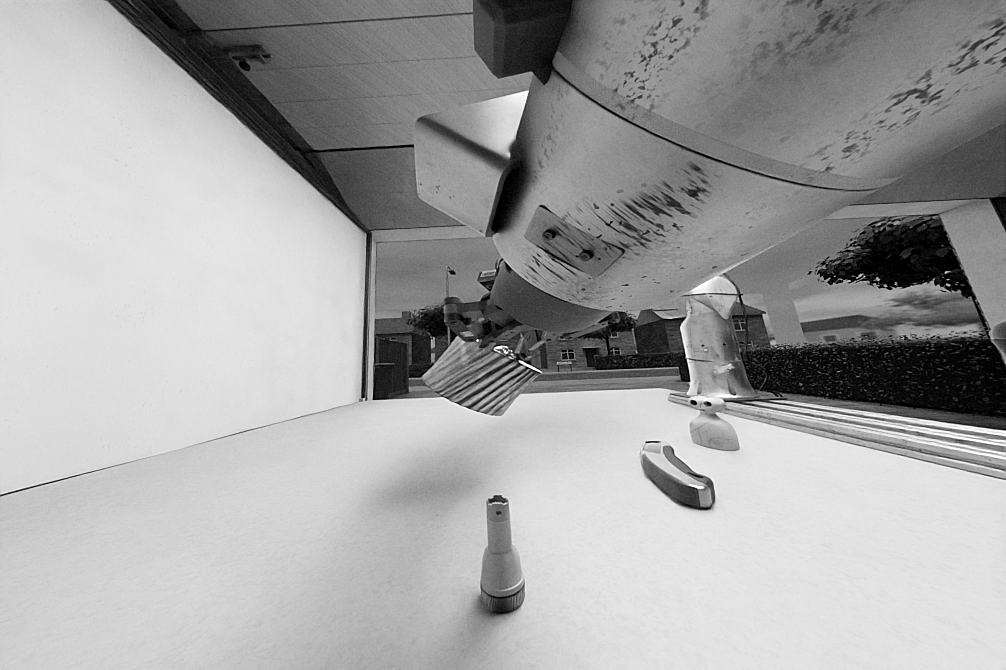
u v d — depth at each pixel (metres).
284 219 0.907
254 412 0.754
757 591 0.173
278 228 0.881
